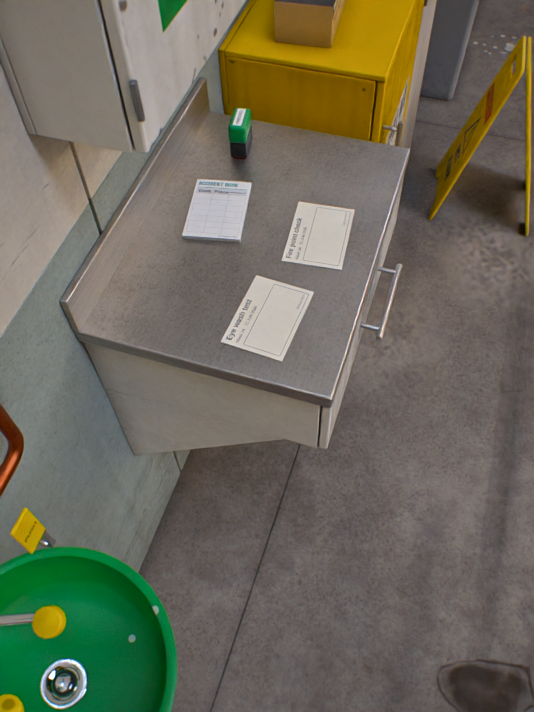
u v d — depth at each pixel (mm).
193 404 1198
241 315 1097
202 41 883
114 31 680
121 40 688
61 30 697
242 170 1294
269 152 1321
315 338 1070
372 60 1349
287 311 1098
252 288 1128
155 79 780
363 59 1351
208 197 1244
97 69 726
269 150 1324
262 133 1354
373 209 1225
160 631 801
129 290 1137
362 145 1324
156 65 773
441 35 2586
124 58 705
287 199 1246
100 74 730
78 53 716
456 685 1589
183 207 1243
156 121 812
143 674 810
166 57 793
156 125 815
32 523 773
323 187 1261
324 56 1361
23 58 745
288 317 1092
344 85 1363
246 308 1105
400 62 1492
